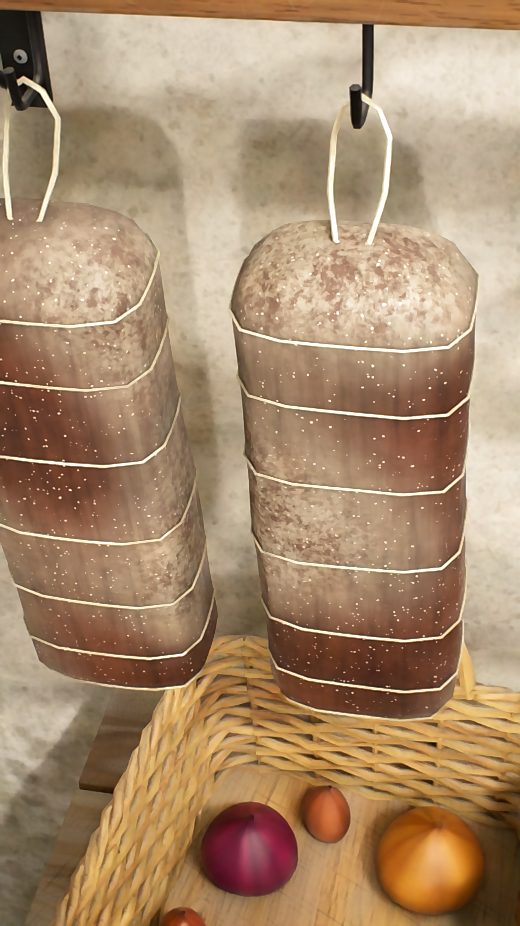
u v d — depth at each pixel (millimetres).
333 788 897
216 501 978
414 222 800
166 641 706
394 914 873
